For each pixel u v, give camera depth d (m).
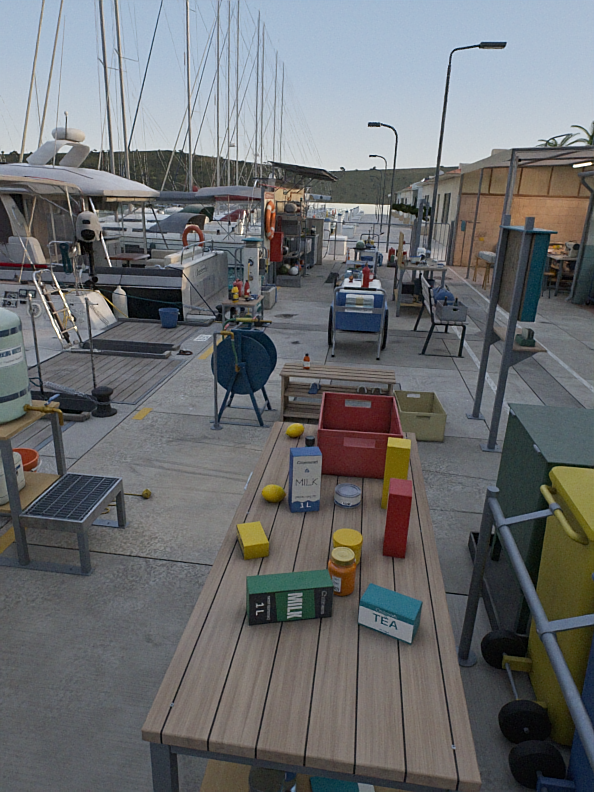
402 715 1.055
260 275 8.879
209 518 3.172
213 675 1.129
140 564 2.759
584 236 10.302
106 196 9.141
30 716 1.943
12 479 2.549
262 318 7.959
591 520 1.625
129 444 4.074
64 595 2.530
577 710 1.153
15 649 2.224
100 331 7.356
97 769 1.772
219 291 11.590
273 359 4.625
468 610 2.165
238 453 3.988
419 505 1.789
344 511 1.740
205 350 6.618
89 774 1.756
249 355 4.325
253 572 1.443
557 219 15.714
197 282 9.820
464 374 6.019
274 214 10.678
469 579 2.729
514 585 2.679
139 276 8.940
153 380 5.491
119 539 2.952
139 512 3.209
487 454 4.105
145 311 9.124
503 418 4.810
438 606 1.343
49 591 2.552
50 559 2.774
